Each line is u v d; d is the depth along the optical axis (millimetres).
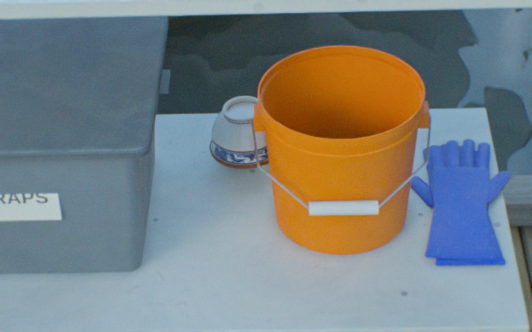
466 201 2087
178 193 2152
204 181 2175
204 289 1969
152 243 2056
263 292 1959
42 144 1826
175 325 1911
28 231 1946
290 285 1969
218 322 1913
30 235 1952
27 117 1879
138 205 1924
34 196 1898
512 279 1962
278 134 1915
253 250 2035
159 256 2032
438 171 2151
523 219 2534
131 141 1824
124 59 1989
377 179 1926
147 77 1948
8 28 2072
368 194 1939
